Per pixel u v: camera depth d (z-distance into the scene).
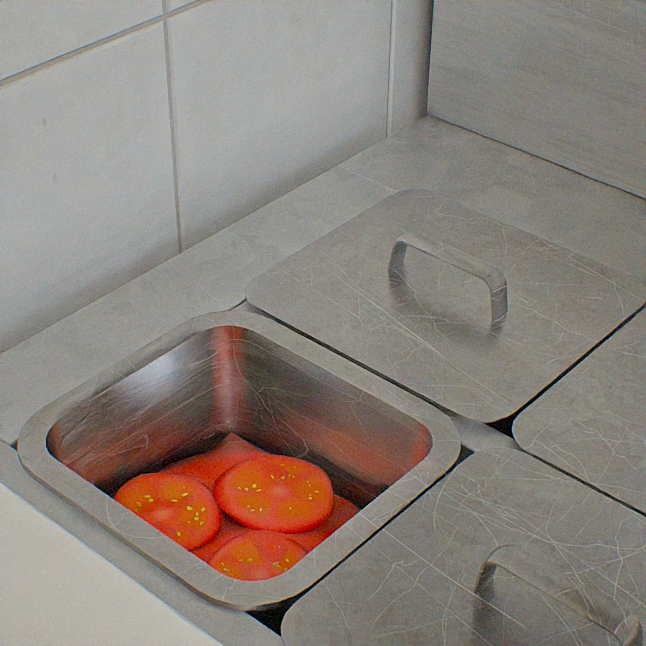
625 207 0.815
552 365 0.678
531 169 0.852
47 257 0.725
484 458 0.620
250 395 0.727
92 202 0.734
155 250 0.791
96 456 0.673
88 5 0.674
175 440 0.718
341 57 0.854
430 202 0.808
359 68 0.874
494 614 0.543
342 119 0.882
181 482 0.683
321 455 0.707
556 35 0.811
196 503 0.673
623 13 0.773
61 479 0.609
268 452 0.738
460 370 0.674
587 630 0.537
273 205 0.814
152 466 0.710
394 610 0.545
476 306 0.720
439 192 0.828
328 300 0.723
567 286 0.736
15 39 0.648
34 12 0.650
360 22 0.854
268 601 0.550
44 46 0.663
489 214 0.807
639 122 0.799
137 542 0.577
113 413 0.672
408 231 0.781
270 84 0.810
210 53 0.758
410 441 0.655
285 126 0.838
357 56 0.867
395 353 0.685
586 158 0.838
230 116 0.794
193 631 0.523
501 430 0.679
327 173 0.846
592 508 0.594
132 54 0.712
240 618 0.548
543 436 0.633
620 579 0.560
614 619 0.509
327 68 0.847
